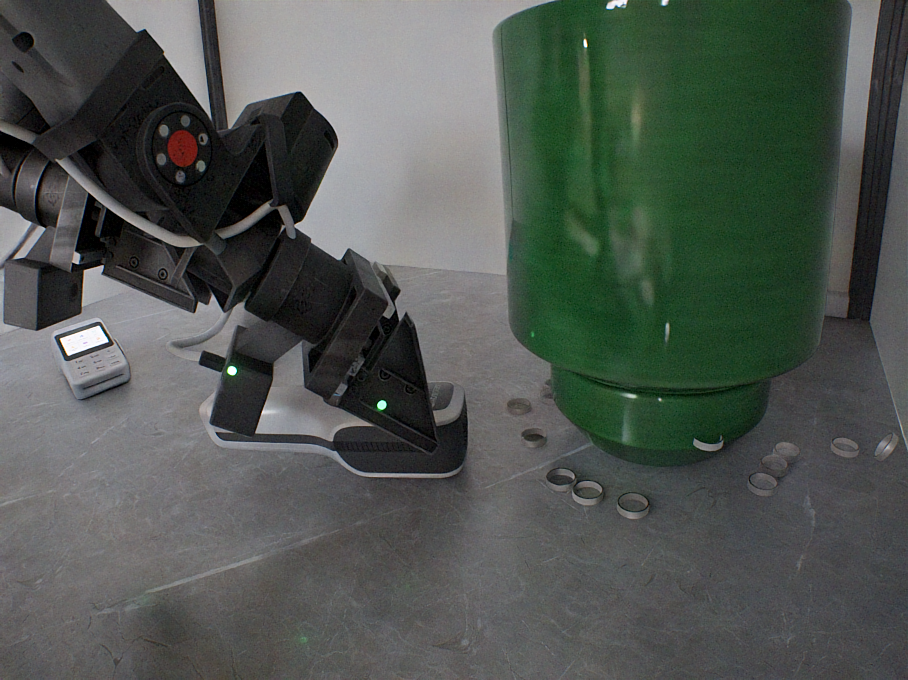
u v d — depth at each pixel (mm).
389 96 986
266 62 1144
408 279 988
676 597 284
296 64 1094
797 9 244
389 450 405
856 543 295
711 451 370
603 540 338
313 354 376
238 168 300
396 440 401
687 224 282
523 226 358
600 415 380
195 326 846
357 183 1094
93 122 232
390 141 1016
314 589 319
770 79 253
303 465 452
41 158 344
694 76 256
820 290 312
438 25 883
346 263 416
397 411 374
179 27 1154
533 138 326
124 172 252
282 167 326
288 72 1114
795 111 261
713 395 345
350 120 1056
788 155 267
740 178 269
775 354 303
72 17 218
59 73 220
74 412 576
